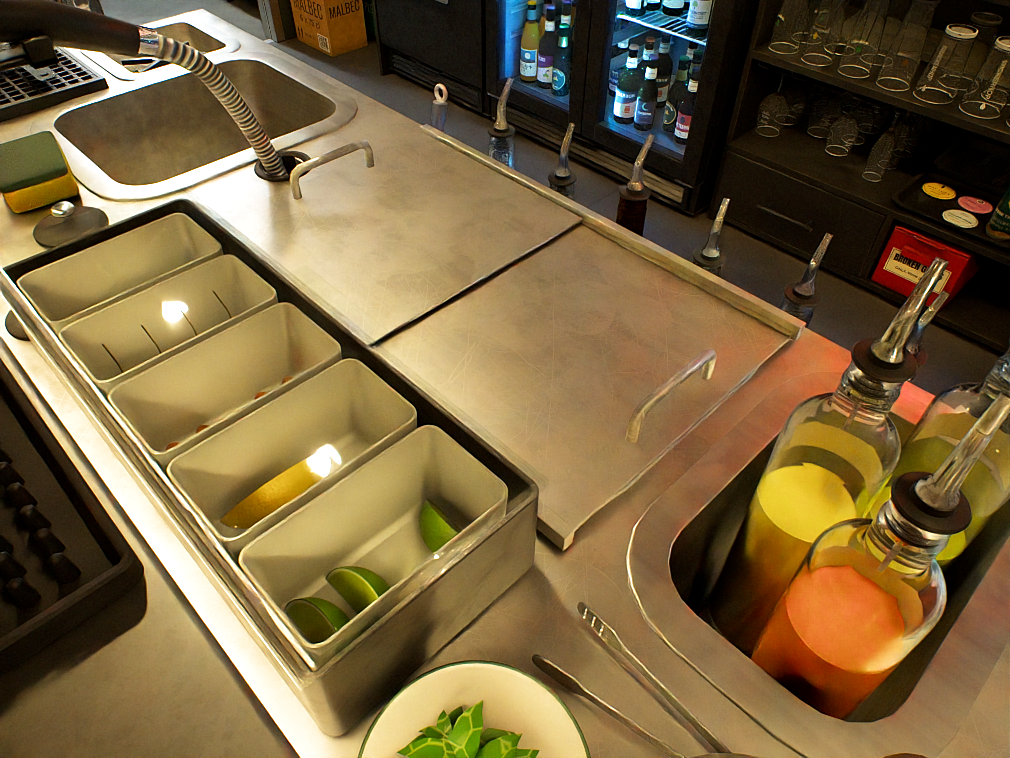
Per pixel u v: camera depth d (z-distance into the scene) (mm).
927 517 315
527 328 595
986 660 406
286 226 688
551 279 640
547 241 675
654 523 469
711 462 504
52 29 565
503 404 535
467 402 537
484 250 661
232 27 1082
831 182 1914
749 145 2054
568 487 483
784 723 382
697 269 634
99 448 517
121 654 219
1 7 537
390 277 632
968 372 1786
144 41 620
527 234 679
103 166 942
